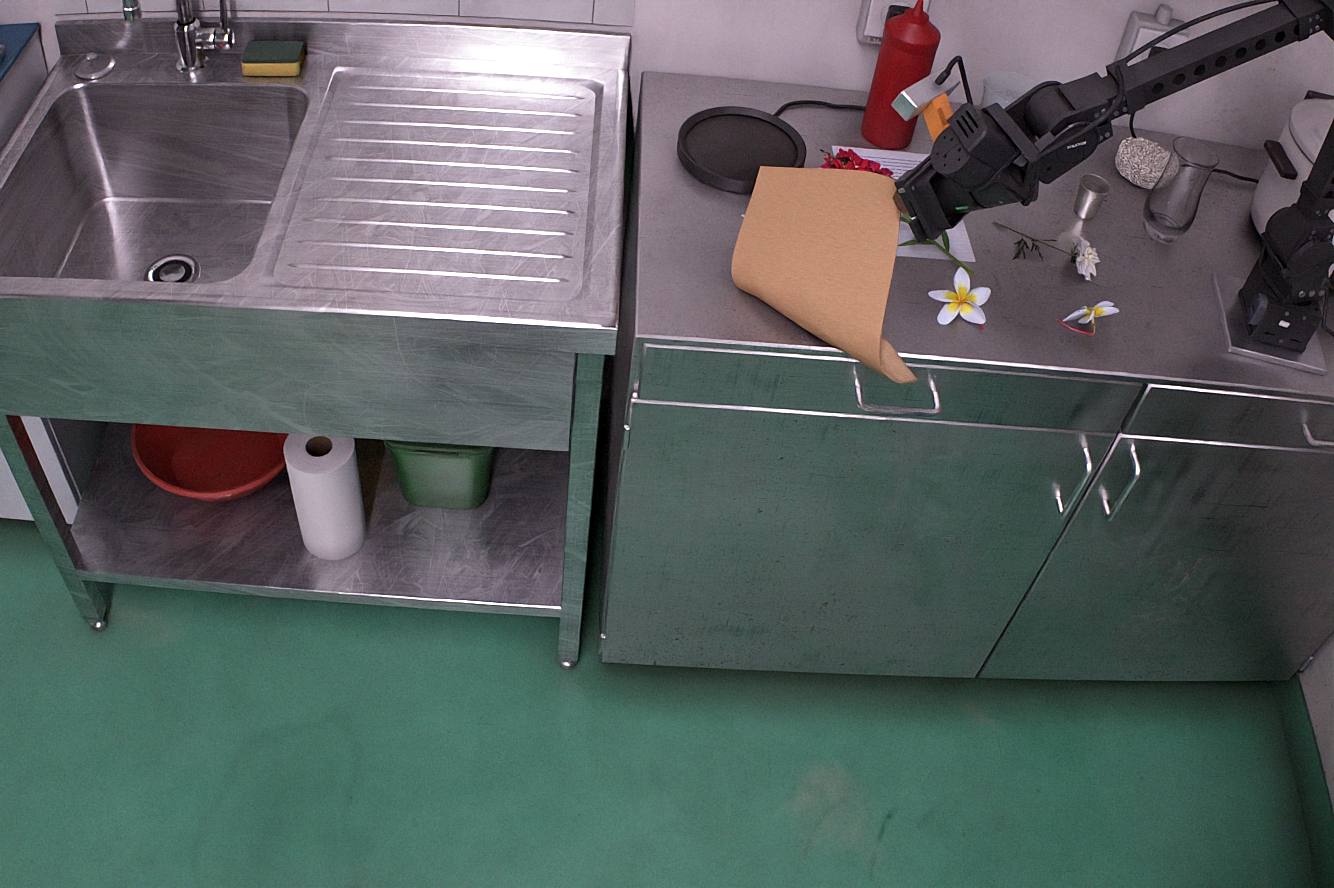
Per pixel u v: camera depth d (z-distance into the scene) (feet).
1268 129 6.079
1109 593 6.130
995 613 6.275
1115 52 5.793
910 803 6.577
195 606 6.999
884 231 4.551
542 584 6.545
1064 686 7.133
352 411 5.191
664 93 5.839
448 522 6.754
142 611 6.937
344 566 6.507
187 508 6.655
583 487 5.655
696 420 5.133
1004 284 5.139
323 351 4.907
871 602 6.196
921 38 5.238
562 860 6.220
